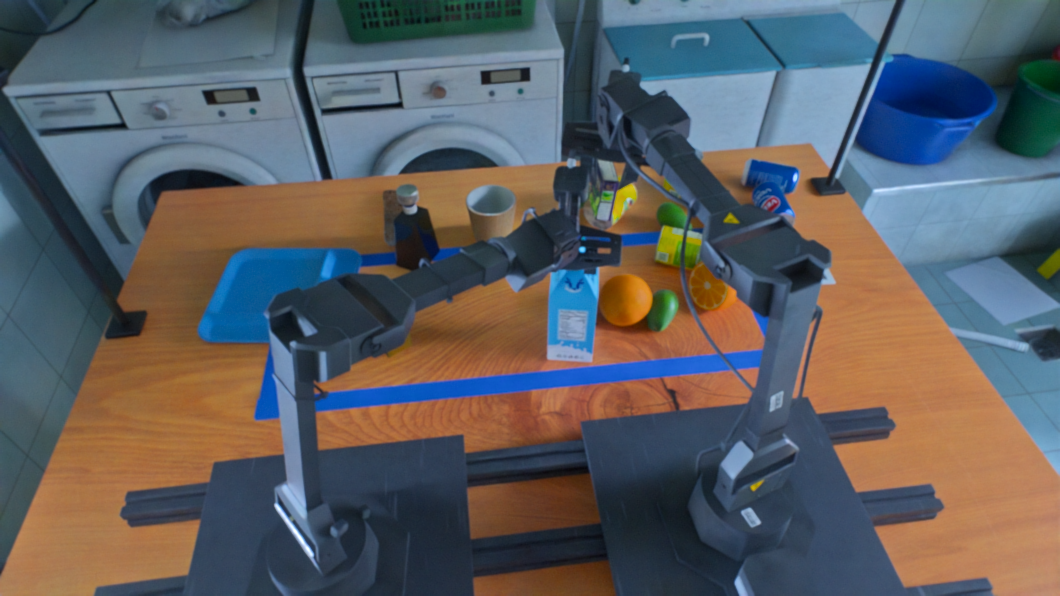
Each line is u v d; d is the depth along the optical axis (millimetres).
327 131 1626
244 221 1480
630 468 1005
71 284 1946
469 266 740
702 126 1990
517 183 1575
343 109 1951
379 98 1554
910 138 2215
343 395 1155
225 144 1612
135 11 1700
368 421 1119
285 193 1550
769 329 704
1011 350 2230
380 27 1544
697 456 1009
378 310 665
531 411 1132
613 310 1222
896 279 1349
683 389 1163
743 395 1154
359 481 991
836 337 1244
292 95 1548
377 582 881
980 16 2444
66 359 1882
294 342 596
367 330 629
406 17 1537
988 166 2296
